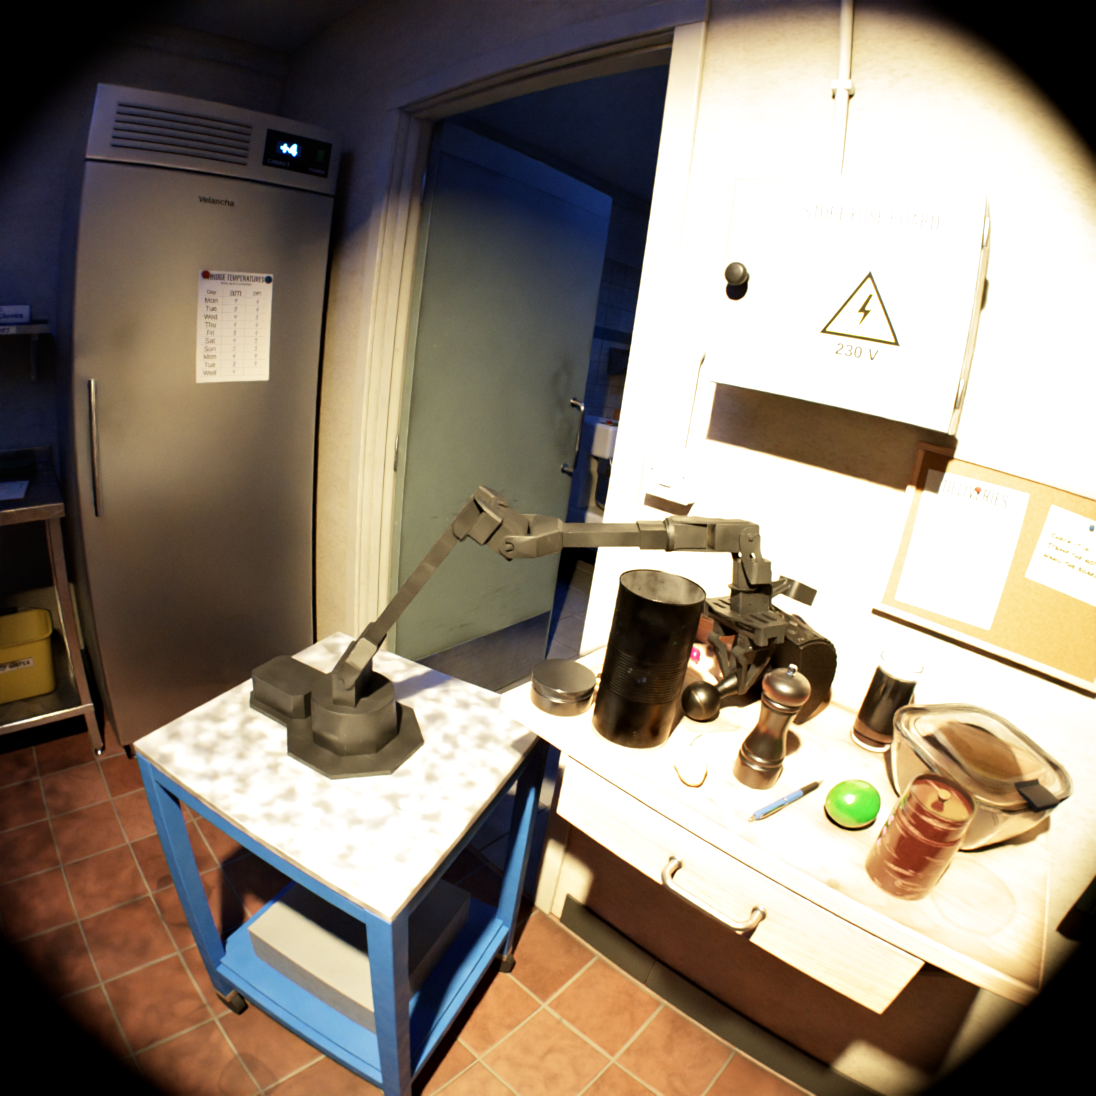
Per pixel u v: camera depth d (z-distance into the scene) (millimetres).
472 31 1137
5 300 1400
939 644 731
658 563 1042
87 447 1222
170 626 1522
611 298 3640
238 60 1620
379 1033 676
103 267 1113
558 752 2070
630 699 656
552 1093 918
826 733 748
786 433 849
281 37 1625
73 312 1099
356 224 1543
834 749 713
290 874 629
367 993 833
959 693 715
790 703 590
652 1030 1080
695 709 734
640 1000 1159
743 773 633
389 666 1055
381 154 1402
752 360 741
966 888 472
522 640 2431
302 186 1409
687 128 842
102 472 1269
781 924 523
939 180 623
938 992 734
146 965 999
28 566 1704
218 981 906
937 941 411
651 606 619
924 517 715
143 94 1012
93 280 1107
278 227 1403
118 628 1402
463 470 1888
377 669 1039
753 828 565
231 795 682
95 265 1097
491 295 1742
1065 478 589
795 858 523
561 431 2212
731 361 762
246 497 1598
